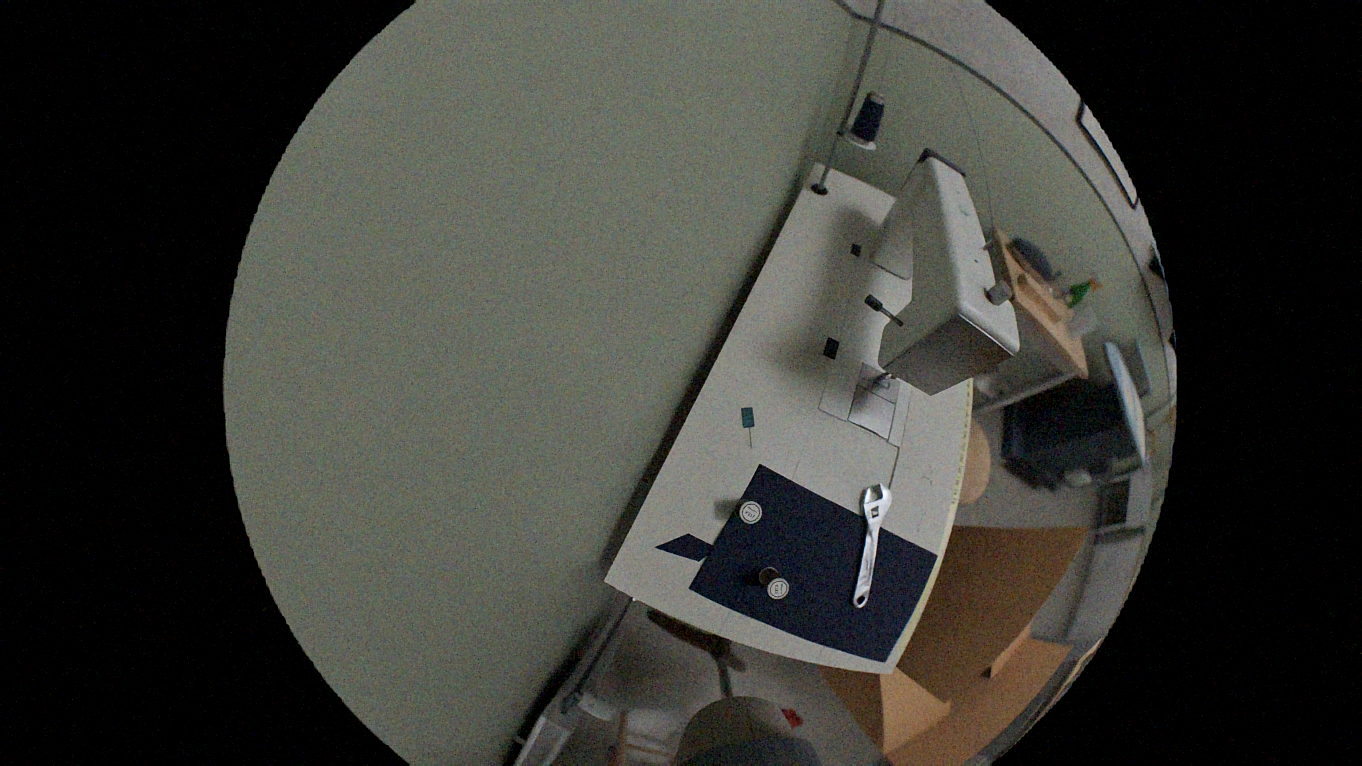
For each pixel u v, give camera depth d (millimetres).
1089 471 873
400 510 62
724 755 180
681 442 434
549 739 255
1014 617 258
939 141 559
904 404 457
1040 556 352
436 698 69
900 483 411
